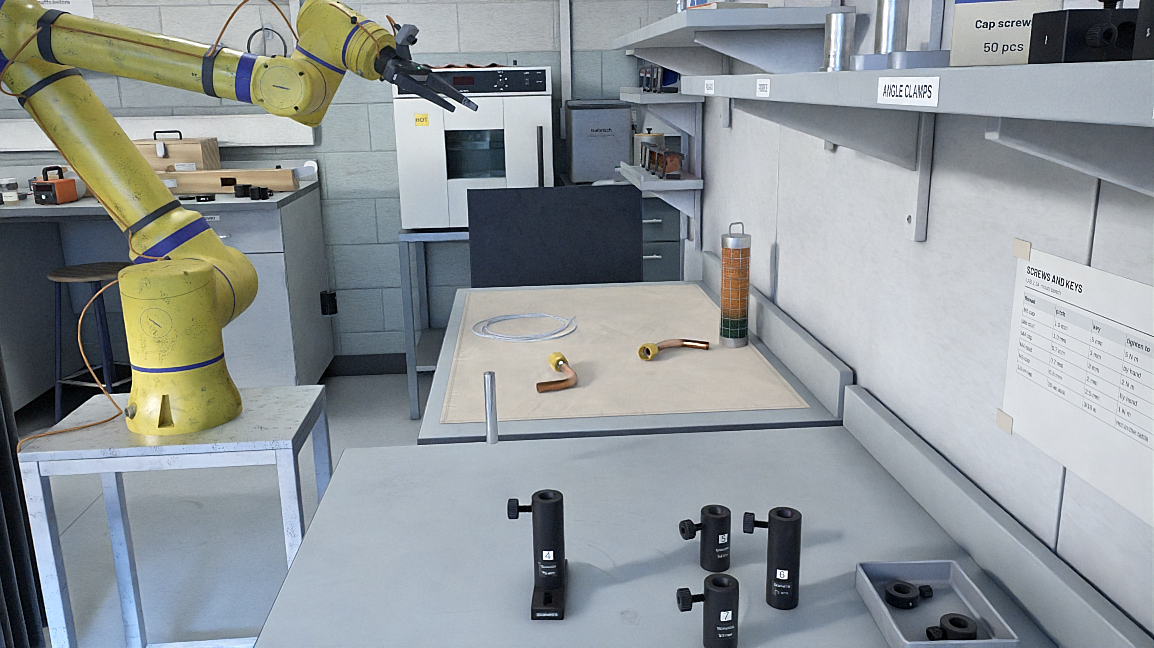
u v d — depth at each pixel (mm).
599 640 675
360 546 820
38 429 3659
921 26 860
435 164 3419
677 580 754
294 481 1617
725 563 764
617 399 1179
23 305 3655
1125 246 604
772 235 1430
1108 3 446
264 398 1814
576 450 1022
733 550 799
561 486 932
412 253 4127
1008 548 718
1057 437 688
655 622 696
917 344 923
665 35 1187
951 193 840
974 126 794
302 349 3600
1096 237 633
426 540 828
